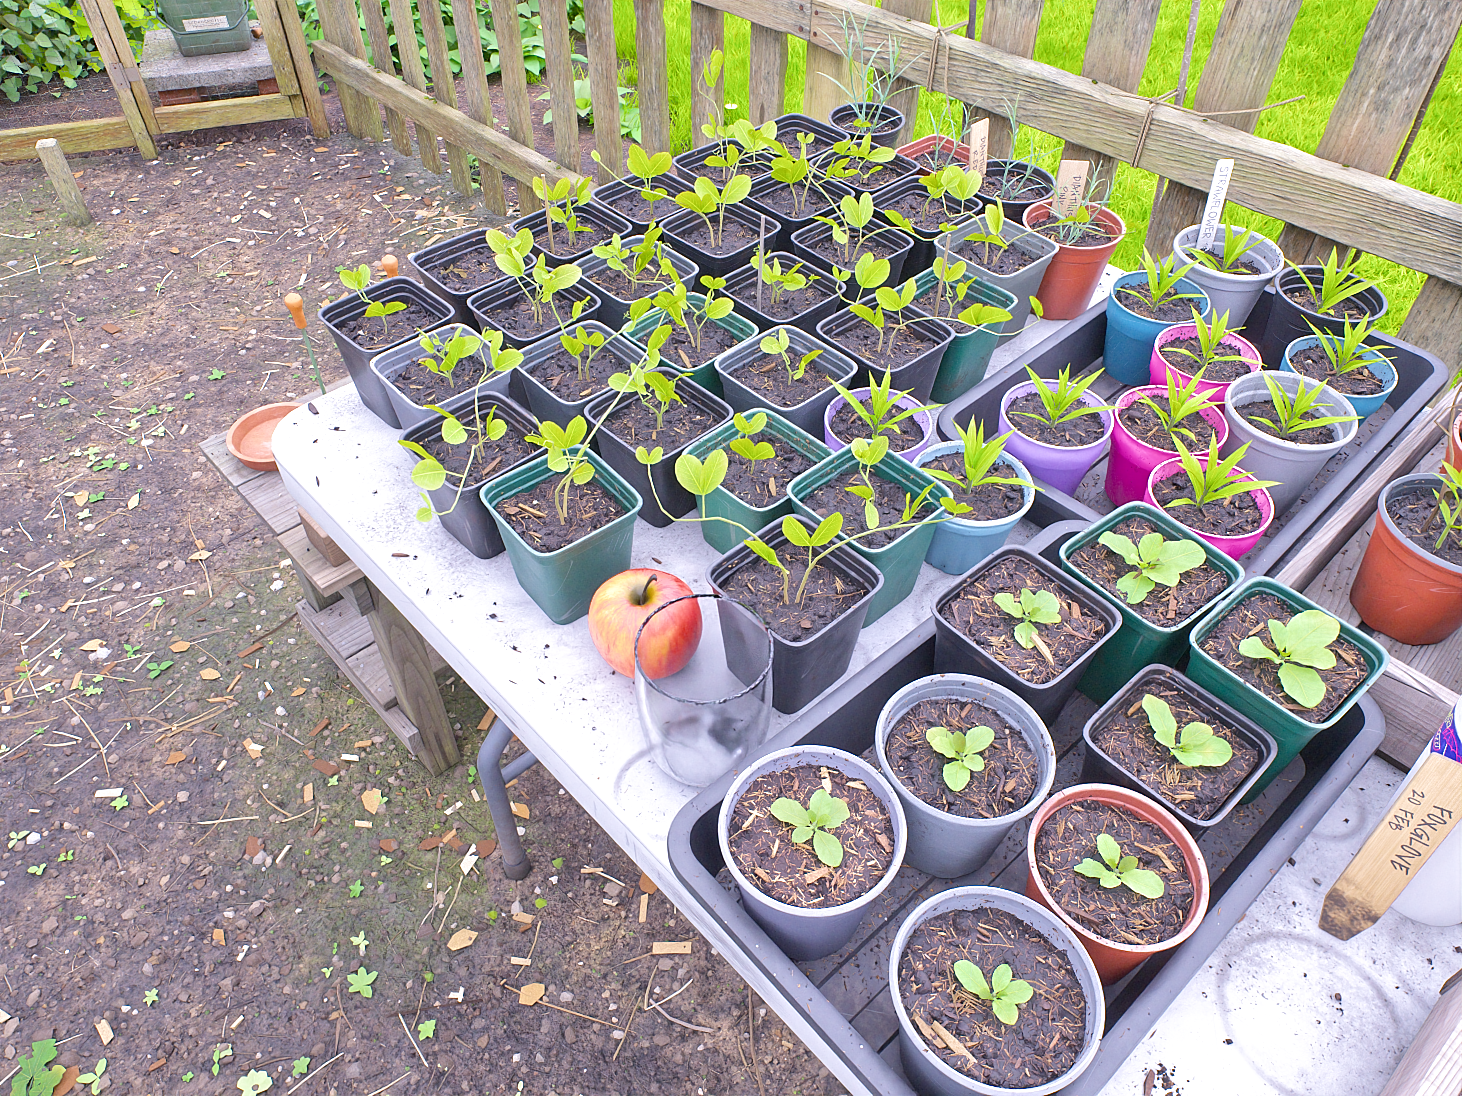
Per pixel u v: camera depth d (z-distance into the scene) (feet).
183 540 5.942
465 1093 3.919
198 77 9.237
